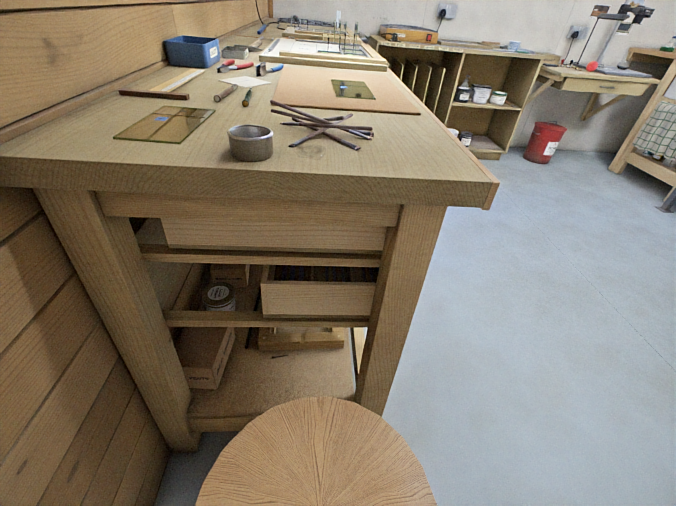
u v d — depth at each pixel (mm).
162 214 500
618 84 2631
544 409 1162
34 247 466
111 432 665
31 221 463
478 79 3033
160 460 896
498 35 2843
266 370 984
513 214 2281
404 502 406
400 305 636
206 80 769
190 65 862
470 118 3241
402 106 704
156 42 806
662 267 1918
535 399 1189
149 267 716
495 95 2775
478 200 458
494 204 2377
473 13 2738
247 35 1560
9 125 428
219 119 554
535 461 1024
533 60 2661
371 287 709
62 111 511
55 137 439
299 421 471
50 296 497
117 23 646
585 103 3234
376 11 2690
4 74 415
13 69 427
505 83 3038
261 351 1034
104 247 516
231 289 1119
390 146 519
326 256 650
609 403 1202
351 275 814
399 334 690
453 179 438
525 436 1082
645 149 2739
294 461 432
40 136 437
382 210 519
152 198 484
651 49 2827
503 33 2837
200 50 844
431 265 1755
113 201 483
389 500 407
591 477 1002
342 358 1038
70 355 543
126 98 604
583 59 2998
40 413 486
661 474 1026
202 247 620
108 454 657
